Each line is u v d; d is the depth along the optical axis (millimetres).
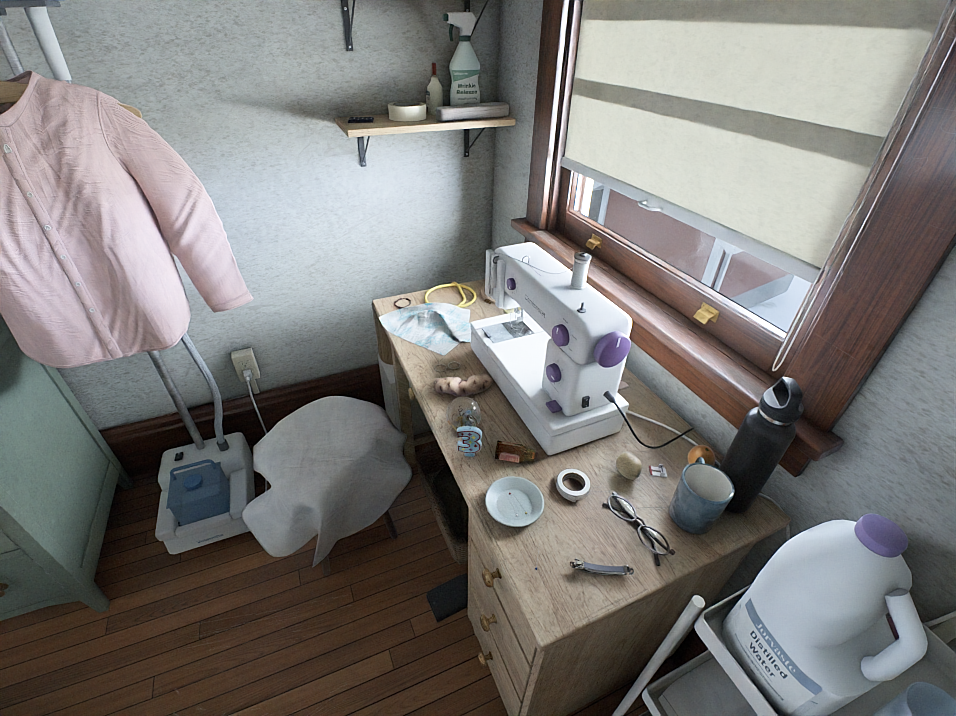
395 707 1163
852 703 562
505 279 974
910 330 587
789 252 729
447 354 1161
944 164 502
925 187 524
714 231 844
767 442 680
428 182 1562
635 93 953
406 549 1525
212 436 1765
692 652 1149
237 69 1181
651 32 878
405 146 1465
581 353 770
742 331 867
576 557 724
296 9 1159
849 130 609
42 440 1243
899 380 612
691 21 792
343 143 1387
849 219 651
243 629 1309
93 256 1001
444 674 1227
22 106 823
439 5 1279
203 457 1570
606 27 985
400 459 1340
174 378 1592
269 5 1132
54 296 999
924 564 627
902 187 545
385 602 1382
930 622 605
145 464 1715
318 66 1249
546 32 1135
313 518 1269
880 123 574
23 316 986
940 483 590
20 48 991
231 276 1188
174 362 1559
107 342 1105
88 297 1040
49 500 1209
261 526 1230
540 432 889
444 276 1801
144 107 1147
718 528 766
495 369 1040
